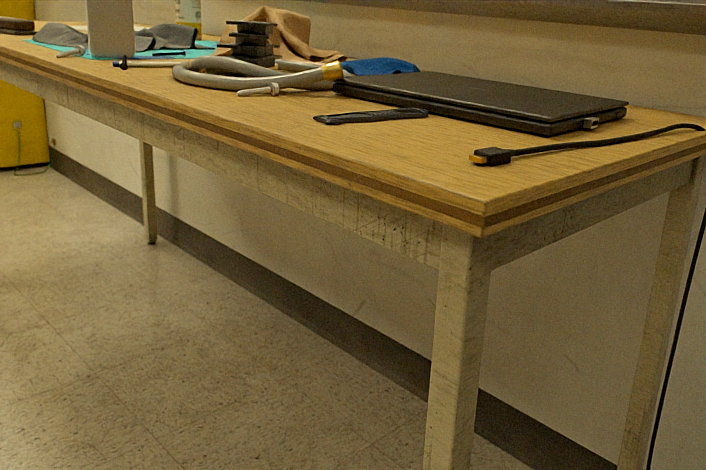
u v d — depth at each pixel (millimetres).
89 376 1407
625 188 690
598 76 1008
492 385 1275
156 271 1947
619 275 1041
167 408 1320
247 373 1462
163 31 1317
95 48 1022
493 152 516
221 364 1490
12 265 1914
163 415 1298
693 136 723
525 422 1229
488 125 695
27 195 2531
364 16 1350
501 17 1096
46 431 1227
